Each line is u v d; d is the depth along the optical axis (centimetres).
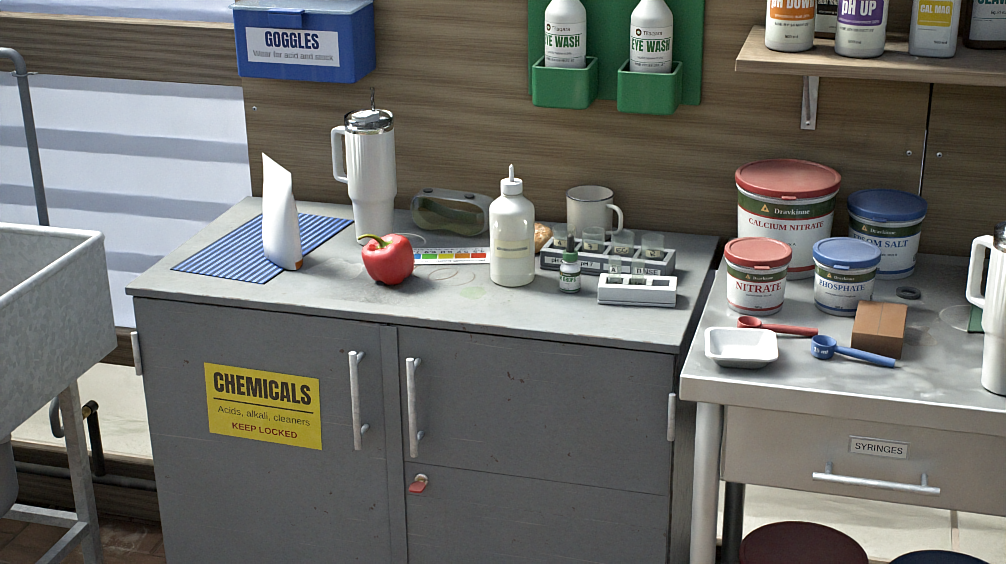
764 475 196.3
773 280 206.6
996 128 222.0
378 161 230.1
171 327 223.3
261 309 217.1
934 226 230.7
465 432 215.9
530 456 214.4
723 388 190.0
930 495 185.9
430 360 212.7
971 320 205.2
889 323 197.6
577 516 216.3
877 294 216.1
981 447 185.9
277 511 231.9
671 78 222.5
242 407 225.5
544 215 248.8
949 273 223.6
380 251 218.0
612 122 238.8
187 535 239.1
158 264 230.8
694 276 223.6
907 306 203.3
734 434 195.1
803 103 228.2
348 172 232.8
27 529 311.5
